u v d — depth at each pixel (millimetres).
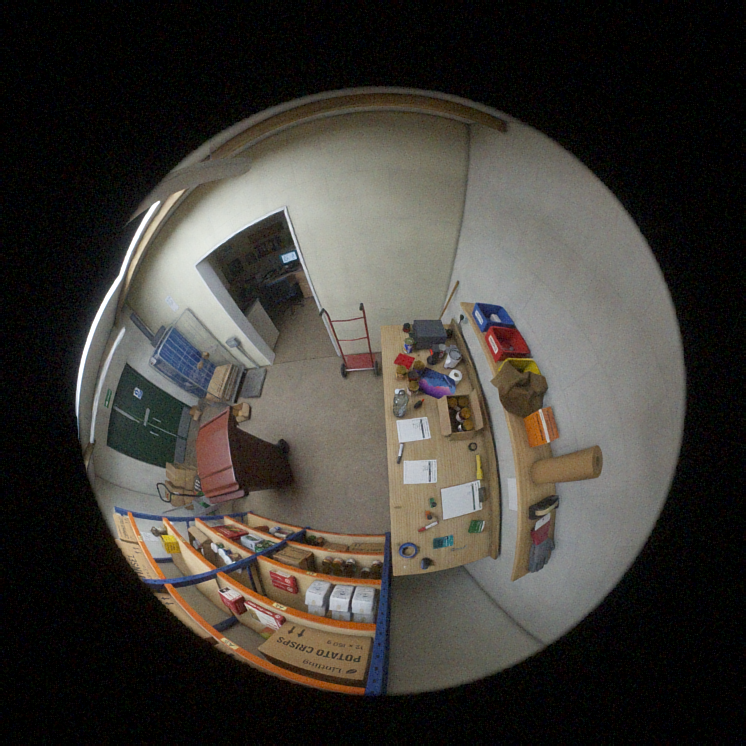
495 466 857
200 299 1077
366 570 843
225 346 1935
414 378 1159
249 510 1519
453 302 1454
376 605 465
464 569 938
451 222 850
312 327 2858
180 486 1172
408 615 448
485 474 911
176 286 715
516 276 565
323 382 2325
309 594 407
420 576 992
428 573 1023
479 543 694
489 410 1054
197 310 1184
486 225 594
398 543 765
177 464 1342
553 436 392
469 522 780
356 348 2392
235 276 2729
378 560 932
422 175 492
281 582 490
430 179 516
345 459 1861
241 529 967
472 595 514
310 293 3243
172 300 822
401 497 902
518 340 658
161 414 1334
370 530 1481
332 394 2235
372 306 1739
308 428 2043
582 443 302
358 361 2434
